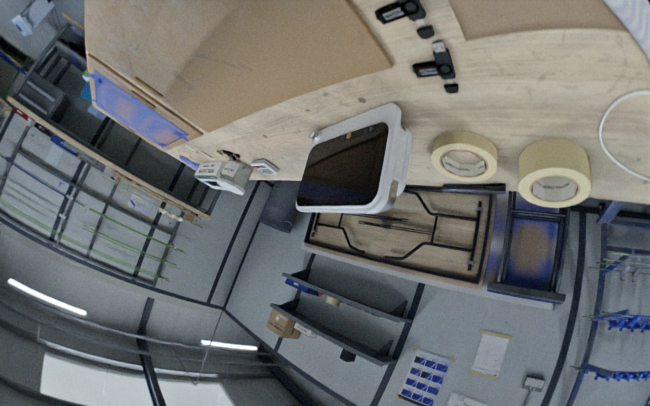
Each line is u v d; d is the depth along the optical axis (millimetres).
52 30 1265
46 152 1579
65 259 3264
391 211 2177
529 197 307
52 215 1683
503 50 181
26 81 1034
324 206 381
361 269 2259
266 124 535
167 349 4900
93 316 3695
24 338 1946
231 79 397
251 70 359
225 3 239
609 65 108
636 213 828
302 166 691
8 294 2237
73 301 3399
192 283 2945
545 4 112
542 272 1224
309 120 463
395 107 322
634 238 802
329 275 2449
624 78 102
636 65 78
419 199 1949
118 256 2258
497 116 264
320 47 275
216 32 293
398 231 2074
